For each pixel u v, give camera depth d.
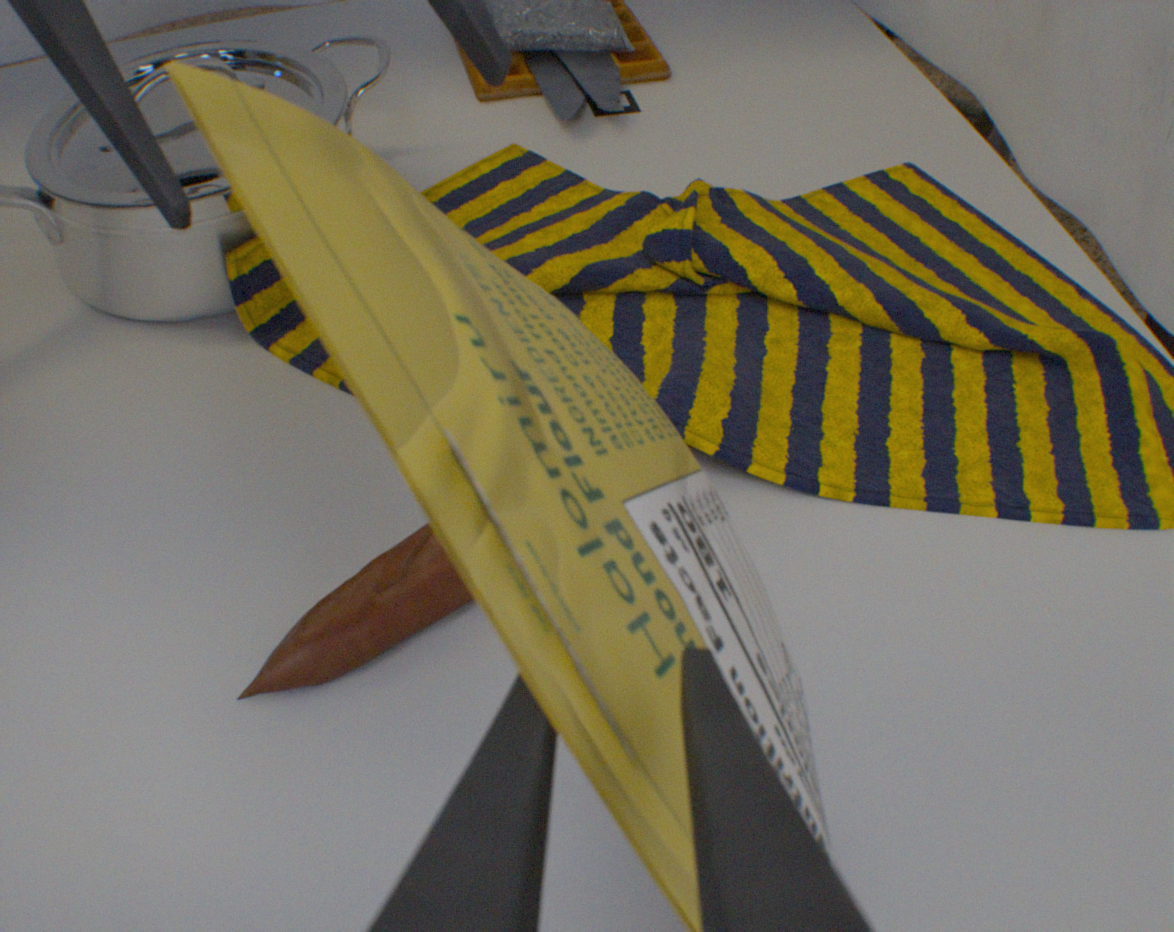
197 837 0.582
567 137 1.018
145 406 0.794
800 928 0.096
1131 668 0.653
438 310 0.181
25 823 0.581
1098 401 0.789
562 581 0.168
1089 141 0.909
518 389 0.193
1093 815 0.590
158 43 1.163
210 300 0.840
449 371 0.173
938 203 0.952
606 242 0.888
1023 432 0.775
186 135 0.828
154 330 0.848
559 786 0.608
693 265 0.854
